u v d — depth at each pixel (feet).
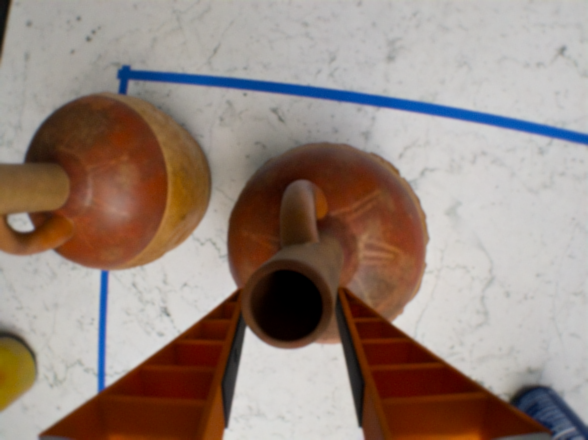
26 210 0.769
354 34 1.265
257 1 1.304
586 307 1.227
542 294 1.250
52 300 1.568
